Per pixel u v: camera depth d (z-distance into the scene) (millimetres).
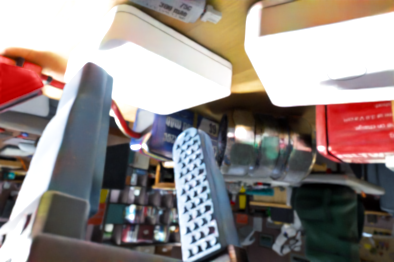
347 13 80
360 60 97
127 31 100
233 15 103
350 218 1545
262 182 1969
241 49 125
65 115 77
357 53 93
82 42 130
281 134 181
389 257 5539
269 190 2296
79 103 80
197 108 209
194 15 96
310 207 1554
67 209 57
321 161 4831
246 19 105
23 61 156
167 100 154
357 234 1558
